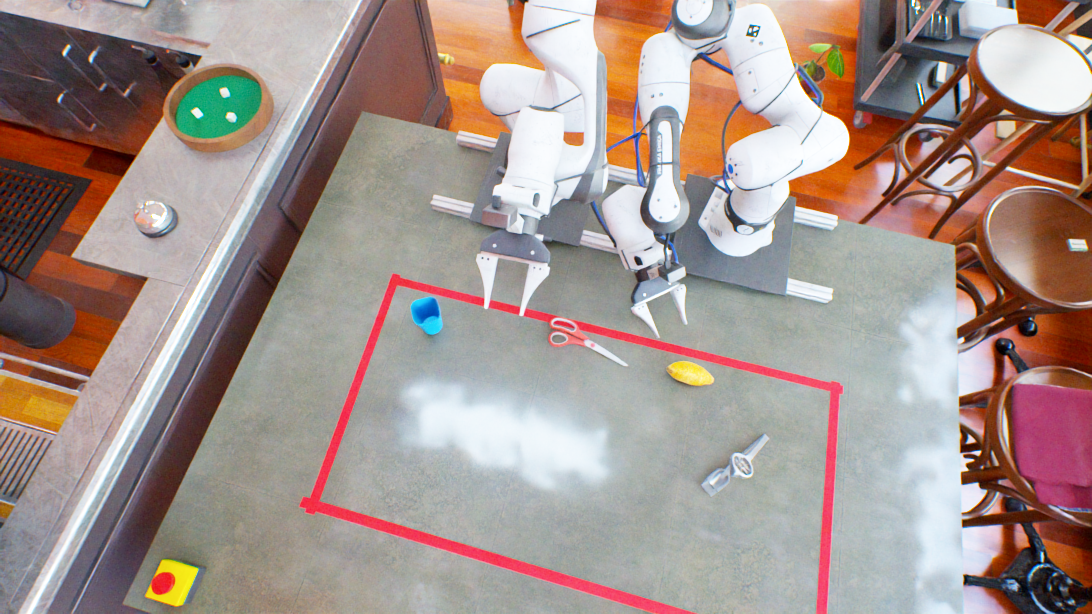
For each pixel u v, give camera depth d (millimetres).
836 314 1439
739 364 1383
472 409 1331
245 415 1316
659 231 1206
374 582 1188
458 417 1323
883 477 1287
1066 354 2345
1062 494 1327
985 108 1892
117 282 2398
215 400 1462
